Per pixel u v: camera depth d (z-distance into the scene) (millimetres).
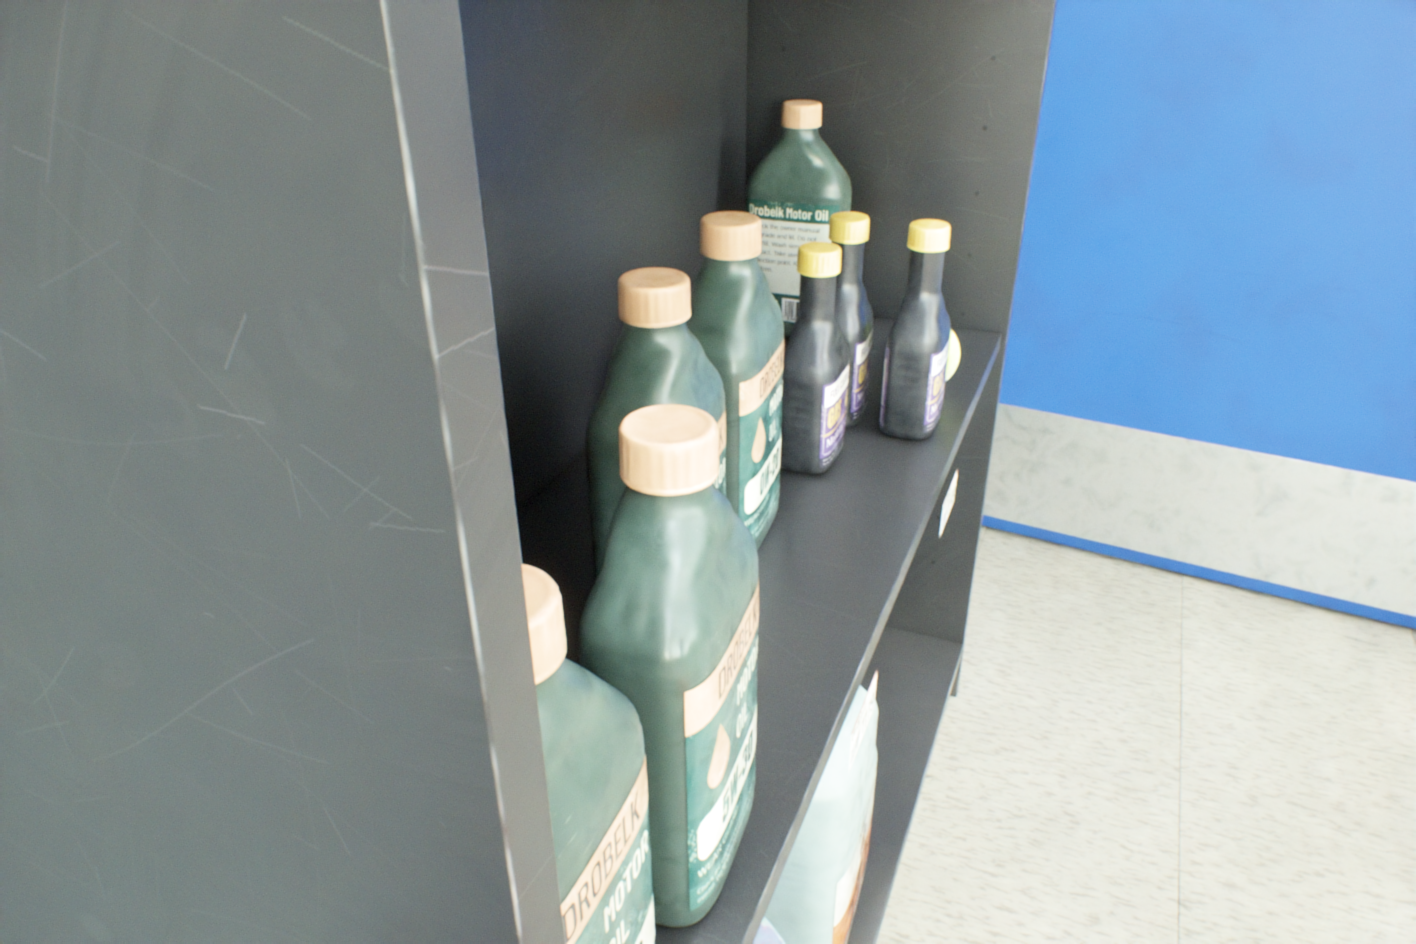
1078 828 1190
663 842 451
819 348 813
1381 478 1425
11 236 189
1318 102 1270
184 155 165
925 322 866
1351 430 1416
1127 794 1235
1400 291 1319
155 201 172
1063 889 1118
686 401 577
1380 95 1240
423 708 209
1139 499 1595
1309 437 1445
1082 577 1625
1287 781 1252
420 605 195
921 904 1102
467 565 186
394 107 147
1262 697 1383
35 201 182
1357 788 1242
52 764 279
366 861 244
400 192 154
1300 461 1463
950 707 1367
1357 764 1276
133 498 212
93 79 165
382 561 193
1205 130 1338
